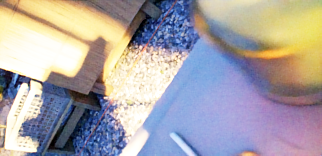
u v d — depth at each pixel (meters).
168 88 0.220
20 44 1.075
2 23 0.974
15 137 1.474
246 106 0.155
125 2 1.311
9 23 0.993
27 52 1.118
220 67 0.184
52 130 1.491
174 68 1.264
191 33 1.260
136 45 1.643
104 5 1.245
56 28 1.150
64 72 1.310
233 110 0.162
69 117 1.574
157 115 0.217
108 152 1.425
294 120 0.128
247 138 0.146
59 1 1.088
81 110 1.600
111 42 1.398
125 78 1.558
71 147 1.758
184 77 0.210
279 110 0.137
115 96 1.593
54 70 1.264
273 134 0.134
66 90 1.548
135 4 1.357
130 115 1.390
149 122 0.222
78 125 1.869
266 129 0.139
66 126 1.591
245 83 0.162
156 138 0.207
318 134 0.115
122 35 1.418
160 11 1.526
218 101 0.174
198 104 0.187
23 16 1.018
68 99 1.453
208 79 0.189
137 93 1.426
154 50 1.456
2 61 1.059
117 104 1.540
